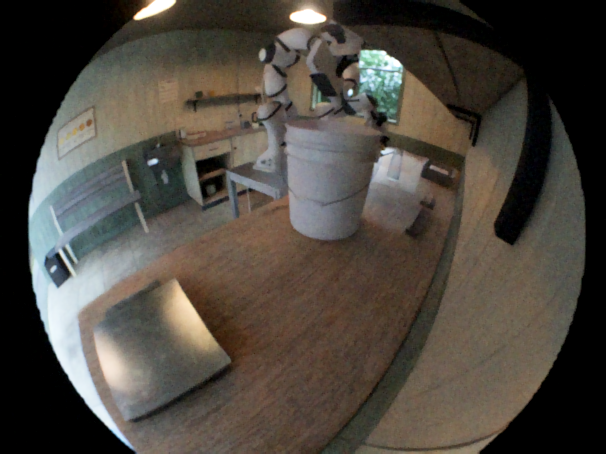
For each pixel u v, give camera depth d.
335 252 0.649
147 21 0.565
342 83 0.507
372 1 0.081
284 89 0.901
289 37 0.606
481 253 0.204
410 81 1.580
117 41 0.528
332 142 0.488
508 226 0.107
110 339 0.277
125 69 1.044
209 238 0.672
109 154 1.464
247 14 1.277
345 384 0.332
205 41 1.576
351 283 0.550
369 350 0.393
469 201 0.484
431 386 0.125
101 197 1.578
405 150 2.032
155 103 1.636
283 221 0.774
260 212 0.818
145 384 0.232
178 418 0.226
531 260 0.075
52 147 0.618
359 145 0.499
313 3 0.106
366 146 0.509
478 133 0.724
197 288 0.501
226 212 2.385
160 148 1.943
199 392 0.288
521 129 0.126
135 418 0.159
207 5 0.818
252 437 0.231
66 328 0.732
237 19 1.375
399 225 0.793
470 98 0.392
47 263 0.817
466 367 0.093
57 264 0.998
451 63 0.189
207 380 0.297
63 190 1.046
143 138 1.746
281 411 0.283
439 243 0.709
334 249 0.660
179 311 0.386
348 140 0.483
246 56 2.129
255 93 2.423
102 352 0.241
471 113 0.681
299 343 0.407
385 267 0.602
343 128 0.709
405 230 0.743
